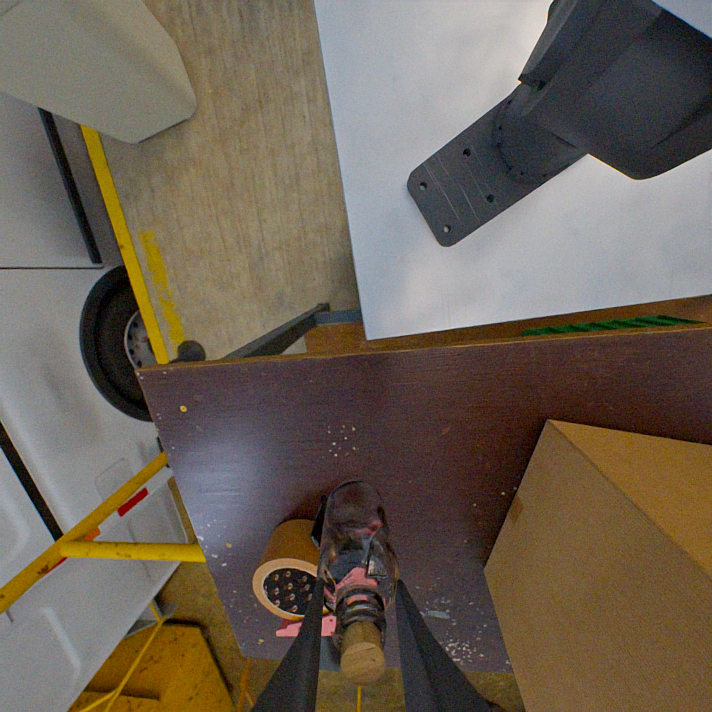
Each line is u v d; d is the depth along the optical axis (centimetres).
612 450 22.0
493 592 30.4
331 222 96.3
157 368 29.1
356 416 28.6
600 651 17.2
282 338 55.9
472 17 19.3
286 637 41.7
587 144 12.3
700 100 9.4
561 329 72.8
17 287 89.4
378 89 21.2
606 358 24.3
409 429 28.4
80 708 216.6
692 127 9.7
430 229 23.9
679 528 15.2
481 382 26.1
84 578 114.3
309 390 28.1
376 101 21.4
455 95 20.9
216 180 95.5
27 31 51.2
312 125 87.8
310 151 90.1
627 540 16.7
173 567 157.3
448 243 23.2
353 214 24.2
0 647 88.7
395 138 22.1
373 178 23.1
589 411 26.0
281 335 55.5
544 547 23.7
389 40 20.2
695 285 23.2
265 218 97.9
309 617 9.9
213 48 83.8
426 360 26.0
